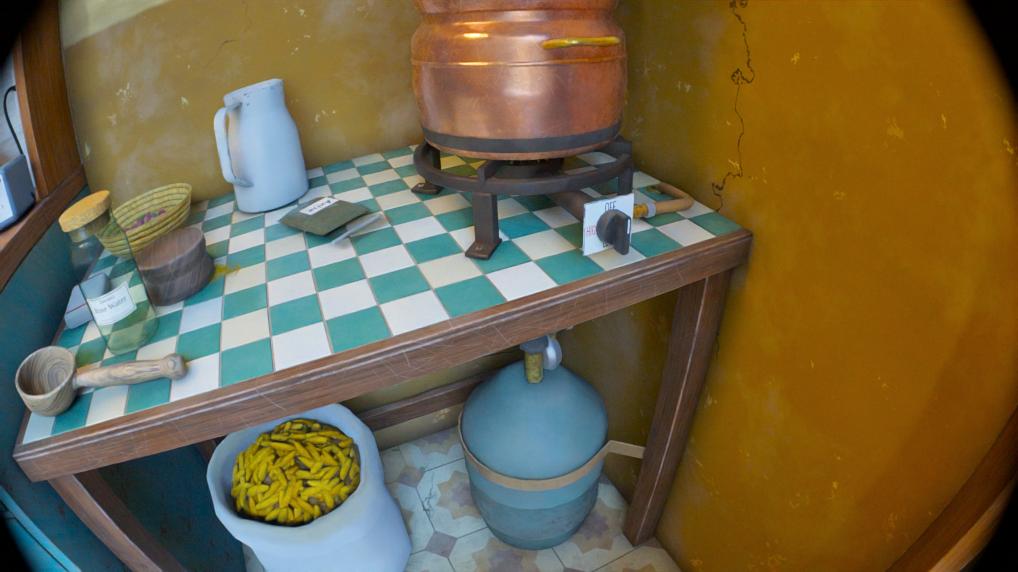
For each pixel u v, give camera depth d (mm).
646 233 532
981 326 268
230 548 825
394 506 834
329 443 769
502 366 1198
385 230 565
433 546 944
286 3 628
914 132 298
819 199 430
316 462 707
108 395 337
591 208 443
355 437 789
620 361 902
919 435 348
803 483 524
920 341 341
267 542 606
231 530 613
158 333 415
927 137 286
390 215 599
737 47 462
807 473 516
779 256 505
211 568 677
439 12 426
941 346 317
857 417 432
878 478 404
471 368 1159
